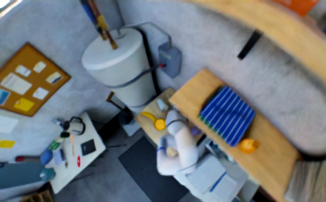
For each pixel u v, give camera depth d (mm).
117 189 1250
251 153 294
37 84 487
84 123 996
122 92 754
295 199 154
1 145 359
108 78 567
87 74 821
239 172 652
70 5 375
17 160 512
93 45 573
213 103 355
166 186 1273
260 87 299
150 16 470
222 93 370
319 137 166
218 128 312
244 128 308
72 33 503
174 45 523
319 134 164
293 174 220
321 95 132
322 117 144
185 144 336
